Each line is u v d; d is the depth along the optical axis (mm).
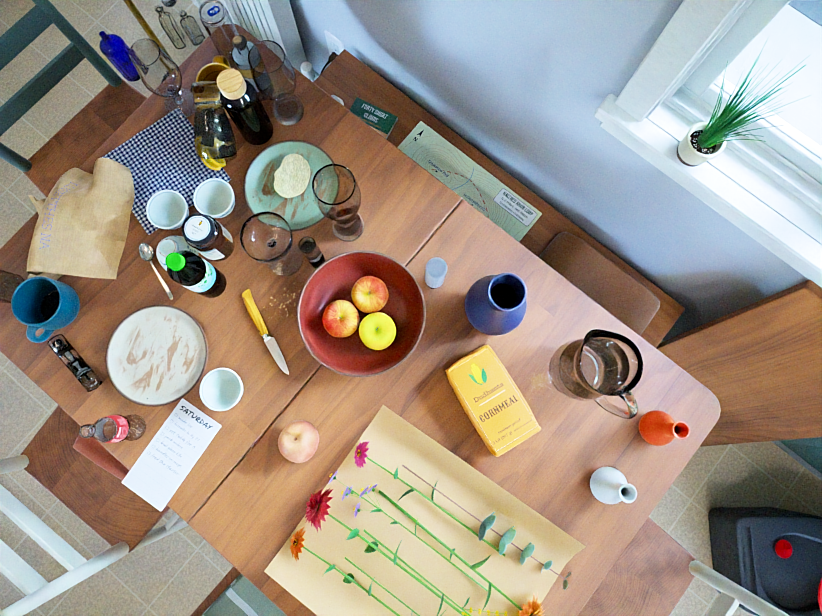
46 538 1230
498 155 1550
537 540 1091
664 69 888
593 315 1170
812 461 1798
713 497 1827
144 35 2111
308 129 1241
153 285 1182
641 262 1490
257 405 1140
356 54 1643
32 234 1202
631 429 1131
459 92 1417
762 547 1639
